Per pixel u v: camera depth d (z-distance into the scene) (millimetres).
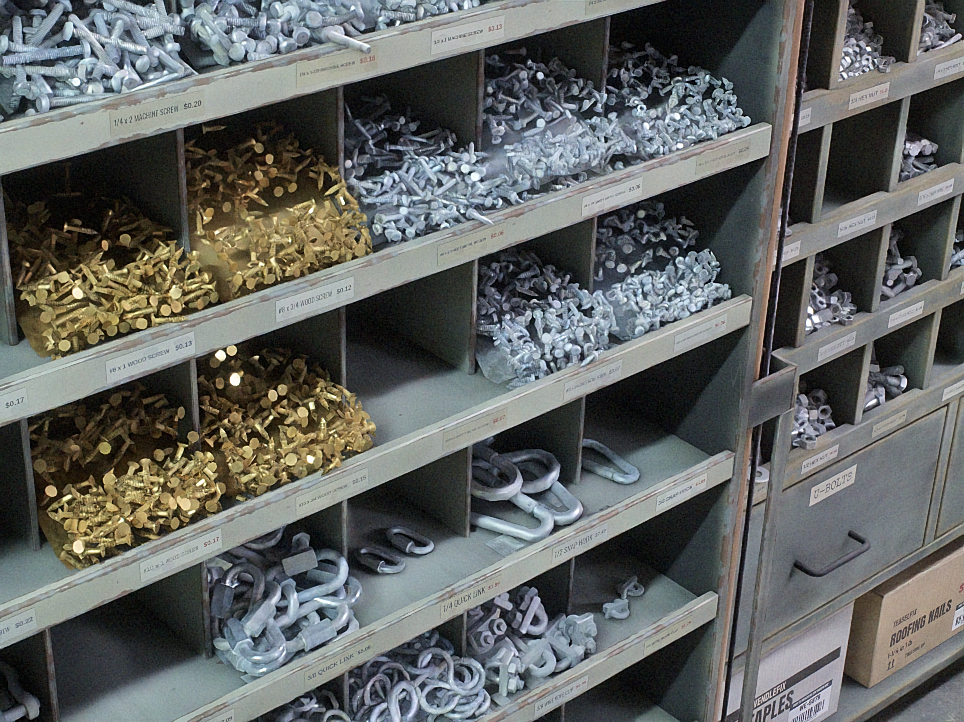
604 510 1667
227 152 1412
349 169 1402
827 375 2276
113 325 1219
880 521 2409
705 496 1817
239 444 1413
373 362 1585
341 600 1517
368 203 1420
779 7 1551
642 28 1684
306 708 1602
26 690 1424
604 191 1476
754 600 1914
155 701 1439
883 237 2143
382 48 1257
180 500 1339
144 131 1150
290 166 1403
